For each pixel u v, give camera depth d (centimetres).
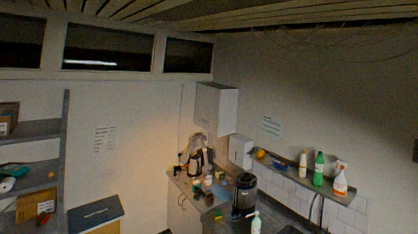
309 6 89.5
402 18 136.2
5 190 97.8
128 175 187.4
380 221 128.1
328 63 168.2
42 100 136.8
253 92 219.9
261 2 89.5
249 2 92.1
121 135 183.7
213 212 162.5
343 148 151.8
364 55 150.4
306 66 181.2
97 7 121.0
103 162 170.2
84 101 159.7
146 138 203.3
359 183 140.7
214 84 248.1
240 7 102.1
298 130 178.9
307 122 174.2
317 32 157.7
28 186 106.5
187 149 228.3
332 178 152.8
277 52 204.3
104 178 170.2
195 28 192.3
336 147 155.3
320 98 169.1
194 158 218.0
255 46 225.6
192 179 208.9
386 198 128.2
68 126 150.1
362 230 133.7
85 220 138.8
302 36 187.5
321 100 168.4
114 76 178.7
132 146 191.7
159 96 215.4
